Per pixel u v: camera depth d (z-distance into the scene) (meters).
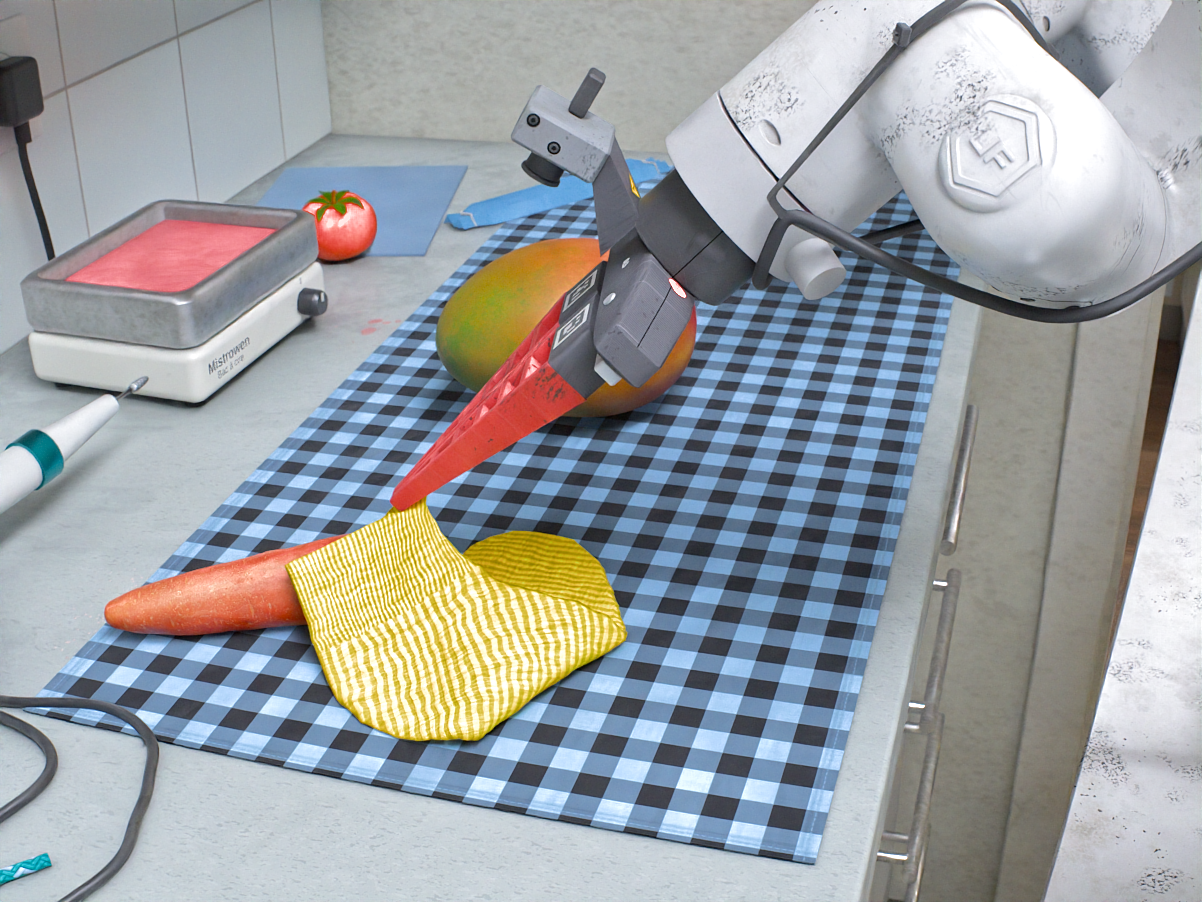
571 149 0.572
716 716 0.635
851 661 0.667
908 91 0.518
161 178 1.137
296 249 0.965
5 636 0.691
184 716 0.637
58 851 0.564
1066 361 1.321
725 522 0.773
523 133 0.570
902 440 0.848
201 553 0.753
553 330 0.624
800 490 0.800
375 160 1.325
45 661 0.674
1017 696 1.498
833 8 0.546
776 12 1.247
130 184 1.097
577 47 1.308
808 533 0.762
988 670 1.493
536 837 0.573
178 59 1.135
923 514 0.780
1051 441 1.361
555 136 0.570
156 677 0.661
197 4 1.149
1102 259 0.514
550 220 1.172
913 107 0.515
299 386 0.924
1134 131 0.580
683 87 1.300
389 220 1.180
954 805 1.583
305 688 0.654
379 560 0.665
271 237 0.943
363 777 0.602
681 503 0.790
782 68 0.552
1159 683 0.750
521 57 1.326
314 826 0.579
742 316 1.003
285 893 0.546
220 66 1.197
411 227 1.164
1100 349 1.293
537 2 1.298
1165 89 0.574
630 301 0.560
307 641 0.686
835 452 0.836
